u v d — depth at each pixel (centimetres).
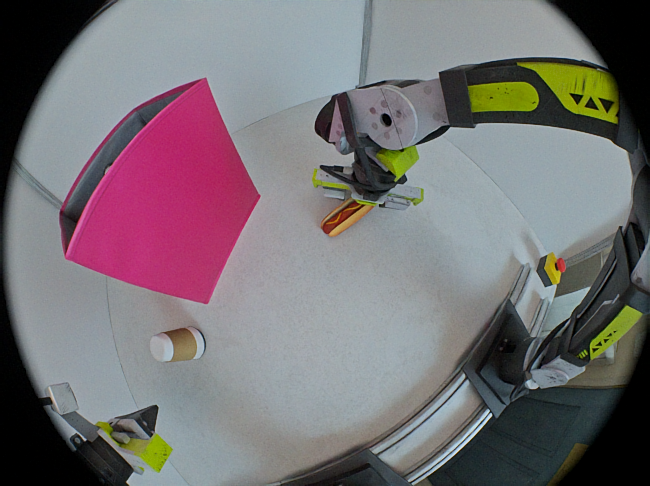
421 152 46.6
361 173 19.1
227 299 31.5
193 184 21.2
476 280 32.1
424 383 25.1
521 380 14.0
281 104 53.9
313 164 44.1
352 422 22.9
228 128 49.3
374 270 33.6
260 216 38.4
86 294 21.2
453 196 40.4
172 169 16.8
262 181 42.3
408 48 36.0
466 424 19.3
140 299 30.4
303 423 22.9
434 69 35.8
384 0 24.6
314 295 32.0
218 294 31.8
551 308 46.4
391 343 28.5
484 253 34.4
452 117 8.3
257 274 33.5
